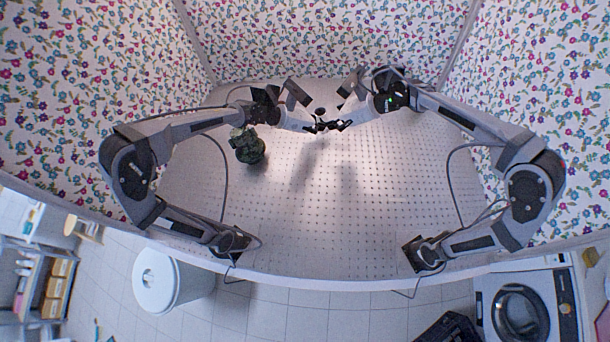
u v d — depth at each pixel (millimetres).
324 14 603
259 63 824
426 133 689
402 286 407
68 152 208
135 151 134
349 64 817
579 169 178
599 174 129
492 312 664
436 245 299
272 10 585
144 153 145
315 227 505
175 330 807
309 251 468
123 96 375
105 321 658
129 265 1024
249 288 1065
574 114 184
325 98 804
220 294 1022
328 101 792
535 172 105
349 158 628
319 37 700
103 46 251
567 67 178
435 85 845
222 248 344
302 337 890
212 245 305
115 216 362
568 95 192
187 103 721
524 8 242
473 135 191
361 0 537
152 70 475
